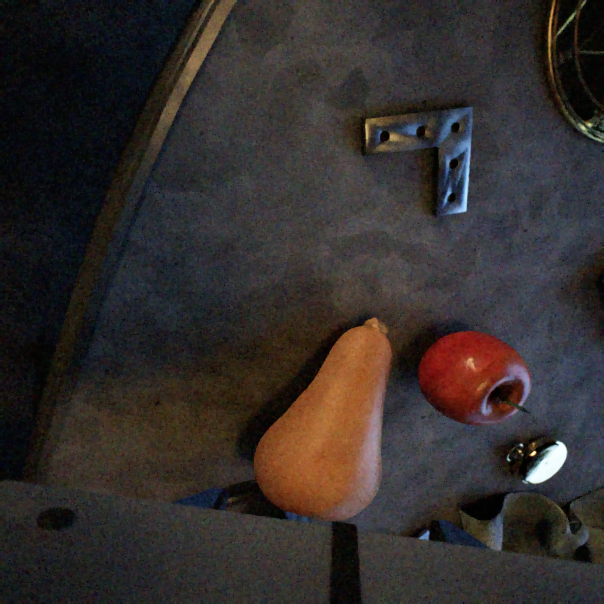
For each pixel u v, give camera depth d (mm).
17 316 968
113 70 856
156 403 272
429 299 310
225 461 306
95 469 276
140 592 75
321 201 257
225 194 238
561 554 468
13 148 852
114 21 828
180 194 231
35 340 999
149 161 220
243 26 212
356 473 259
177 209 233
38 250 932
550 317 357
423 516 402
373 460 269
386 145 253
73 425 260
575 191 316
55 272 959
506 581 89
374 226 275
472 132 272
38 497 103
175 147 222
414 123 253
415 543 100
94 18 817
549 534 453
